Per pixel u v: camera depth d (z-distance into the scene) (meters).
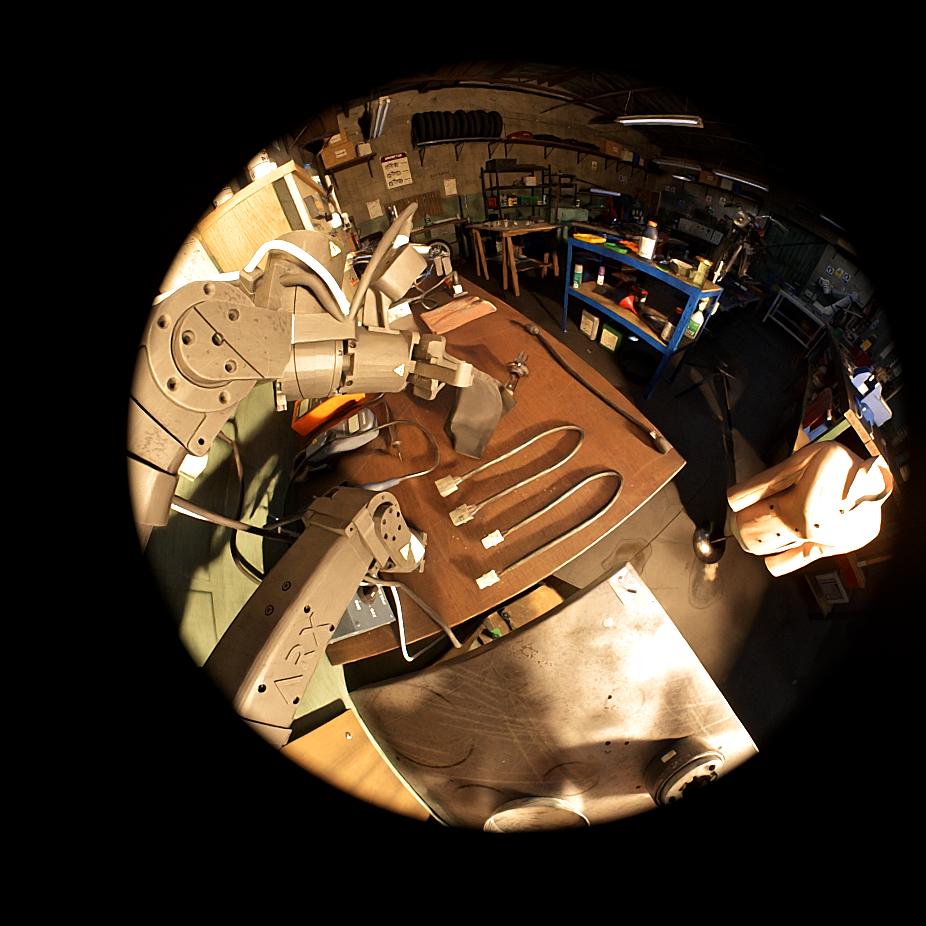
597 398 0.373
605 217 3.713
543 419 0.355
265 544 0.192
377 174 1.582
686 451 1.240
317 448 0.314
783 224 1.509
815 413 0.500
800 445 0.661
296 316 0.082
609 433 0.337
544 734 0.136
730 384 1.546
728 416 1.288
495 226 1.890
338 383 0.126
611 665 0.183
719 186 1.979
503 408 0.366
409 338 0.164
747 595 0.737
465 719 0.150
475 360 0.438
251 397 0.258
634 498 0.283
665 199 3.399
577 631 0.212
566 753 0.116
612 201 3.272
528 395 0.382
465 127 1.253
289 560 0.101
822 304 1.698
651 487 0.289
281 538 0.131
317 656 0.074
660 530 1.019
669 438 1.295
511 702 0.165
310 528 0.133
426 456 0.332
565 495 0.286
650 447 0.321
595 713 0.148
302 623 0.074
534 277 2.681
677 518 1.040
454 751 0.119
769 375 1.641
